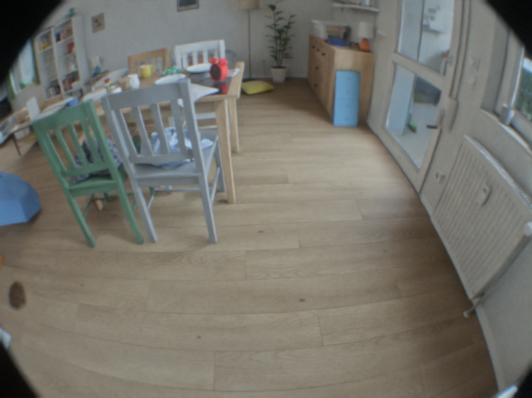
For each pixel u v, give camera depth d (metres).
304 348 1.100
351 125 2.652
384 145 2.399
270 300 1.284
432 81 1.434
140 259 1.439
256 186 1.916
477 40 0.889
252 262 1.450
